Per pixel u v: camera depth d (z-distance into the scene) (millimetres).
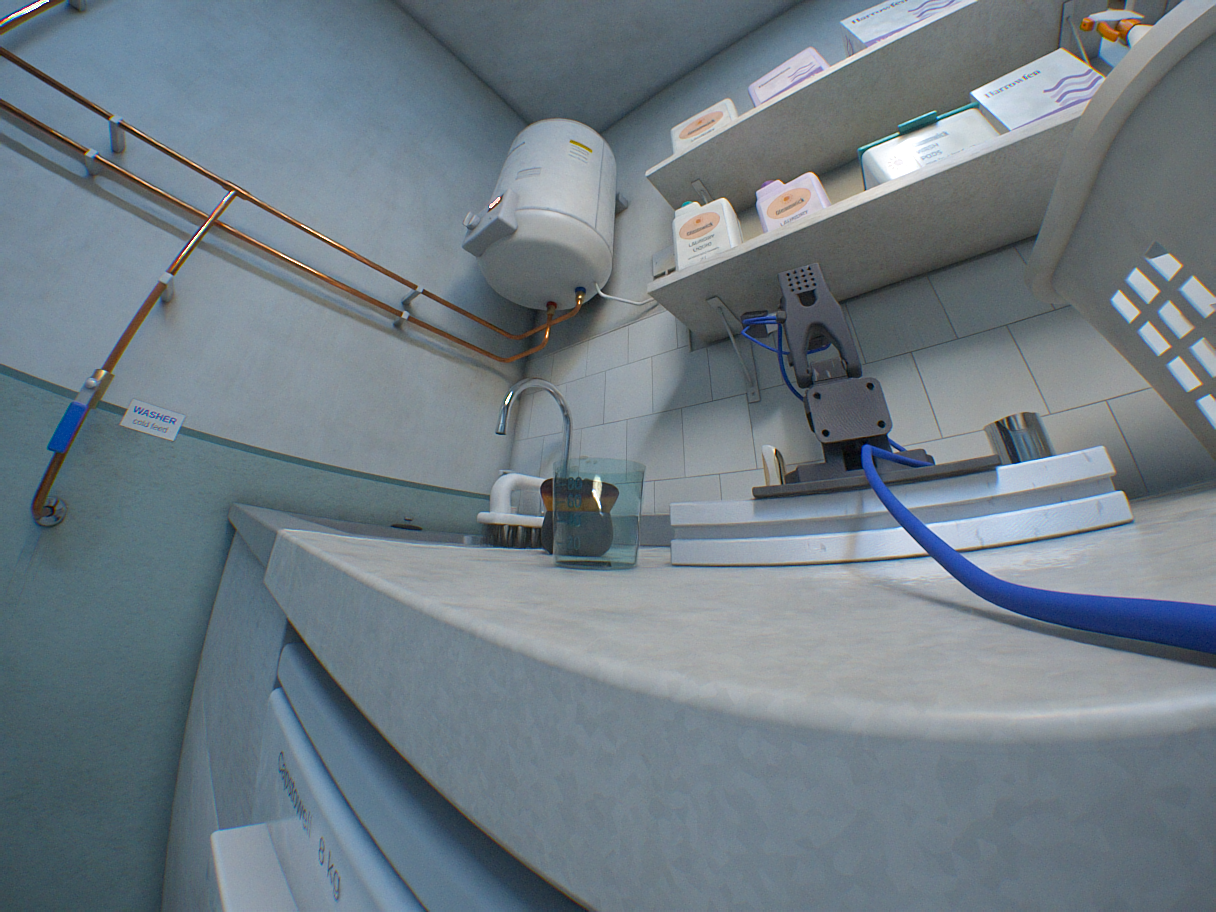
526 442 1065
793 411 641
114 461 410
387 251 957
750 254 568
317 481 666
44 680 238
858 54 597
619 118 1695
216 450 541
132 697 313
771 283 630
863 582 109
